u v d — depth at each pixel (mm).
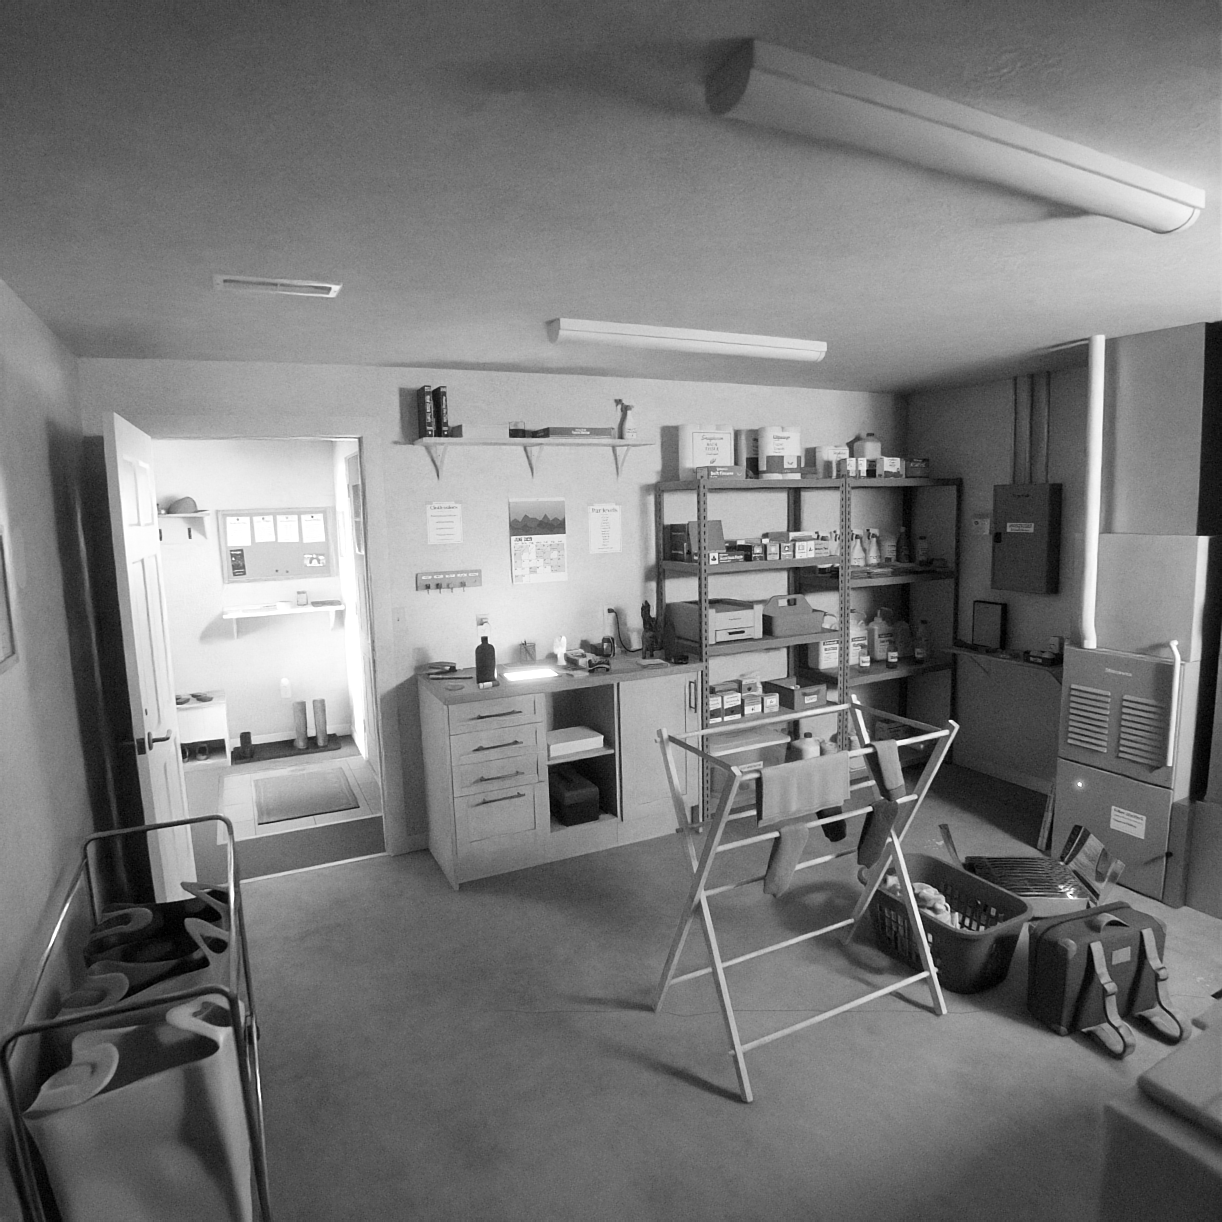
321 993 2723
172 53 1049
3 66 1038
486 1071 2326
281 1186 1898
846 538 4348
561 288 2383
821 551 4350
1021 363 3870
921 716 5183
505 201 1673
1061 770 3513
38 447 2321
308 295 2328
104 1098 1448
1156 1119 921
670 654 3959
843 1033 2451
